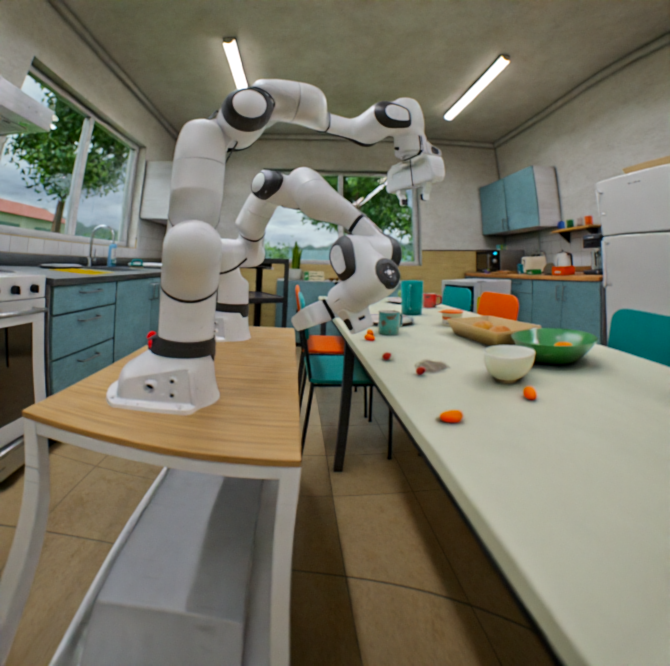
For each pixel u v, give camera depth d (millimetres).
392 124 790
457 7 1698
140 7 1896
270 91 710
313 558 669
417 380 636
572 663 171
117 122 2783
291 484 364
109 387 564
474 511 232
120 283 1785
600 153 2066
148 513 613
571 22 1533
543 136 2894
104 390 561
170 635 424
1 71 1431
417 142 805
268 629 468
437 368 704
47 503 391
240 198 4054
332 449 1329
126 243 3215
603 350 627
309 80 2827
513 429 356
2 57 1414
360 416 1694
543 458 286
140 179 3355
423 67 2455
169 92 3116
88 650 431
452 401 502
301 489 1005
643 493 256
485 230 3651
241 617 425
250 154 4163
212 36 2243
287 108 729
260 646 453
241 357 878
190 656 418
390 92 2928
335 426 1580
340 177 4105
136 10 1923
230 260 1098
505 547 200
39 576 619
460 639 561
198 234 539
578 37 1644
